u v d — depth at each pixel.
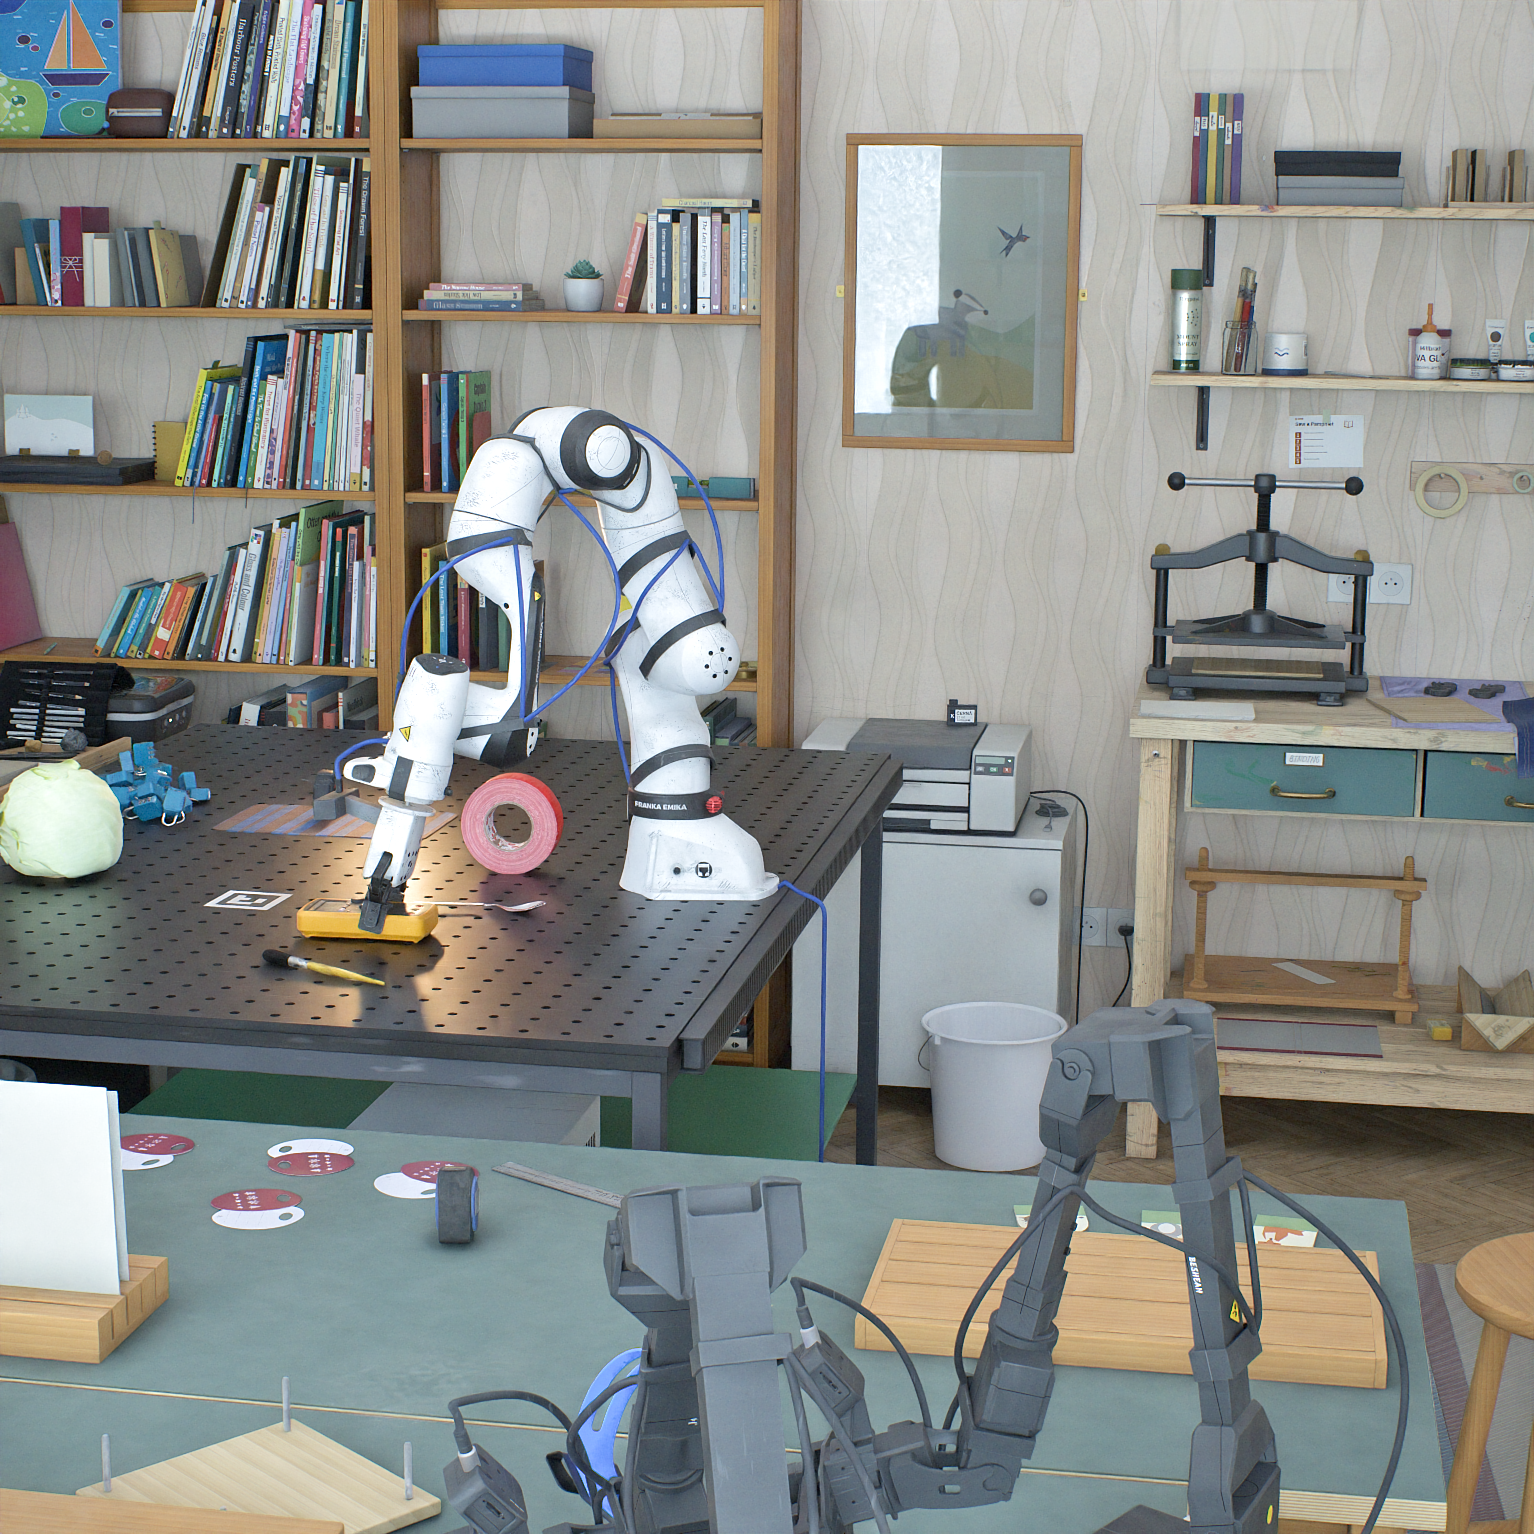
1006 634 5.738
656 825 3.800
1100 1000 5.847
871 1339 2.413
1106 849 5.785
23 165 5.928
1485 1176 5.168
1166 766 5.110
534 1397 1.694
